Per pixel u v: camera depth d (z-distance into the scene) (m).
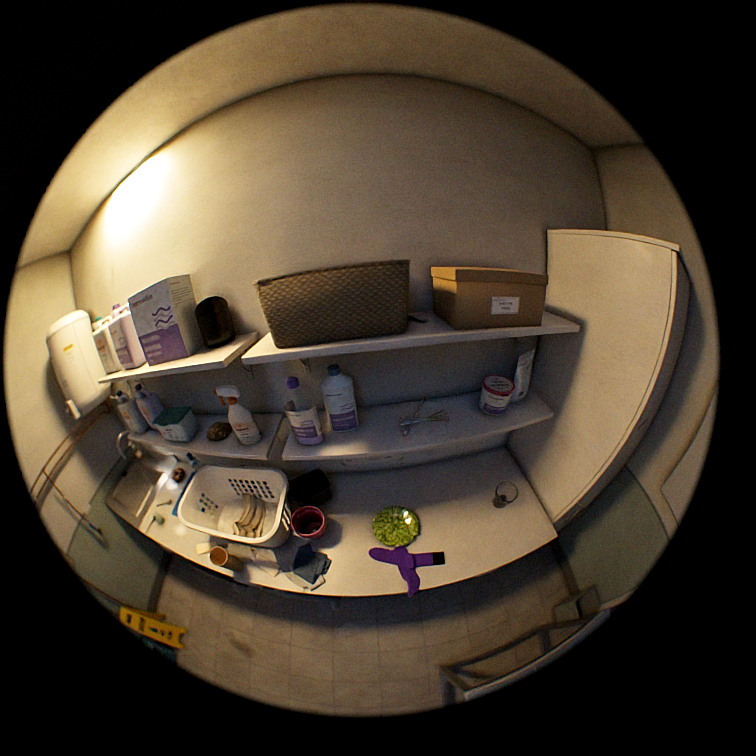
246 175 0.456
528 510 0.614
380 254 0.601
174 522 0.628
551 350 0.650
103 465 0.631
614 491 0.448
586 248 0.369
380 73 0.266
